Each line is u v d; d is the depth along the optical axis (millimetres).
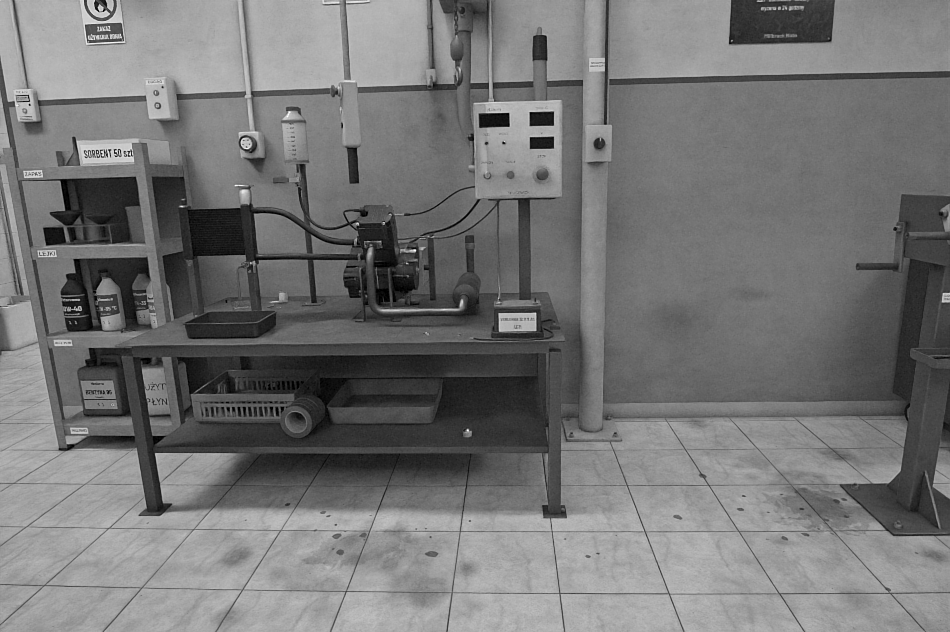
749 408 2809
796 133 2536
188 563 1823
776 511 2026
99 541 1944
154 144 2477
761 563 1757
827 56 2464
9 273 4880
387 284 2220
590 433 2655
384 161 2637
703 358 2770
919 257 1833
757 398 2801
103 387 2662
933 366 1750
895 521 1927
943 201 1725
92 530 2008
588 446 2559
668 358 2777
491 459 2463
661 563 1772
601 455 2473
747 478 2252
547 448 2023
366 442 2086
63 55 2596
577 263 2699
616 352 2782
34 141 2684
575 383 2824
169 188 2705
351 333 2051
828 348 2734
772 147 2553
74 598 1671
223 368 2885
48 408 3146
